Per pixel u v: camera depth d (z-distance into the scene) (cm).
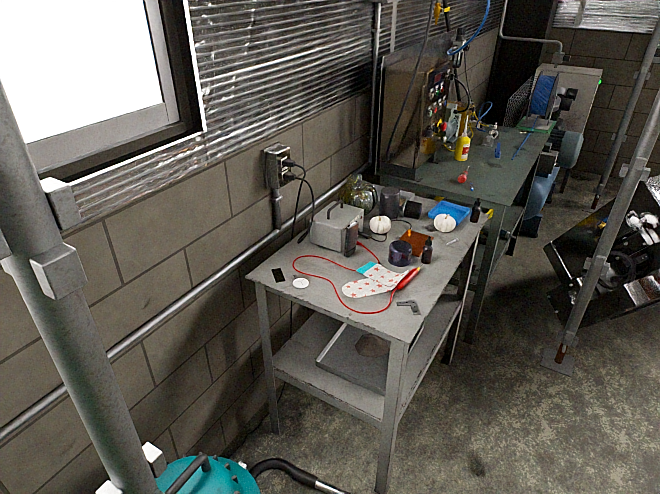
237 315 163.2
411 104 187.4
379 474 161.7
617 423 193.8
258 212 156.2
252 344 178.2
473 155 231.2
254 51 131.6
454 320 210.6
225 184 137.3
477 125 264.0
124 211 108.7
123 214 108.7
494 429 191.2
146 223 115.5
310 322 186.1
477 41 331.0
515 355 226.5
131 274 116.0
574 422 194.2
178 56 115.5
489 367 219.8
